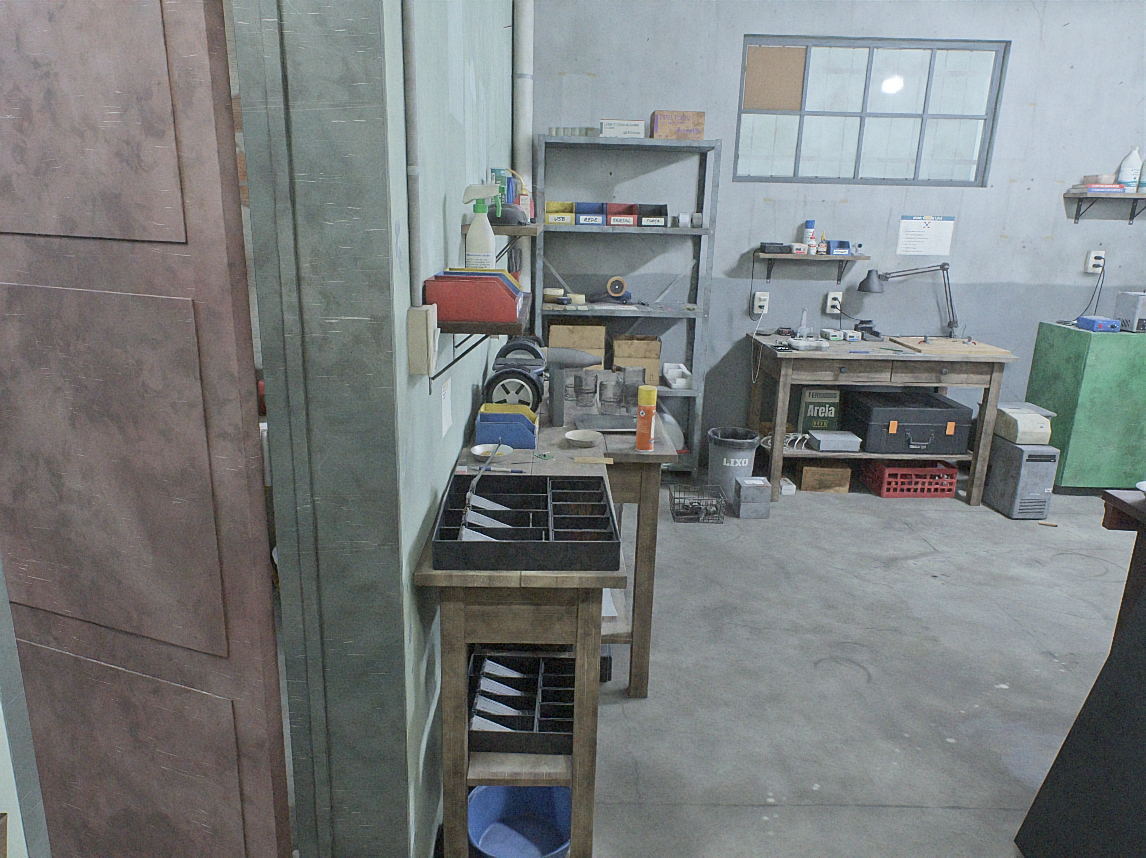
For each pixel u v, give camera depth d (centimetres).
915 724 233.9
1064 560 351.1
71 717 151.5
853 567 337.3
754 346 446.5
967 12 409.2
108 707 146.8
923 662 266.6
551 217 396.7
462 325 144.3
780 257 424.3
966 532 379.1
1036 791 208.4
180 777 144.2
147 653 139.9
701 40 409.8
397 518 128.1
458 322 144.2
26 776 38.2
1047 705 245.4
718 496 396.3
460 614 144.9
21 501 141.6
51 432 134.4
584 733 152.1
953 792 206.8
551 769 157.9
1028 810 201.6
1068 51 415.2
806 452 414.0
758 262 440.4
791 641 277.0
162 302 118.7
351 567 130.2
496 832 188.4
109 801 153.6
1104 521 193.3
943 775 213.0
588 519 153.2
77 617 143.8
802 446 424.7
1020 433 393.0
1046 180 432.0
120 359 124.6
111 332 123.9
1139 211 437.4
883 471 420.6
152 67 109.1
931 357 389.5
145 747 145.7
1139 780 161.8
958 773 214.0
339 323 119.6
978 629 289.4
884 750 222.0
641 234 435.0
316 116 111.8
